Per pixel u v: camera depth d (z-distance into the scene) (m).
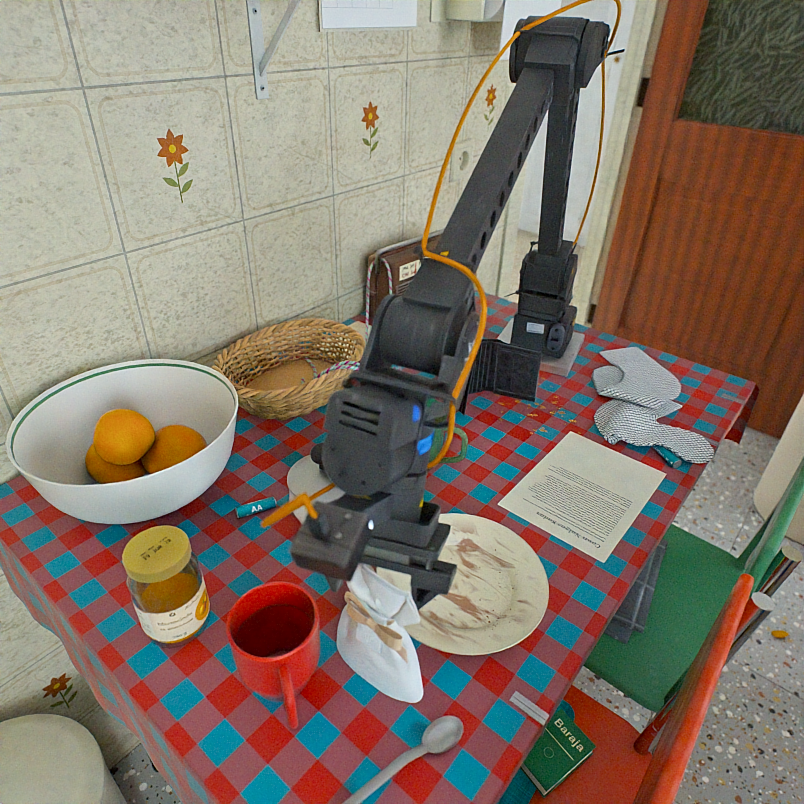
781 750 1.242
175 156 0.802
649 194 2.075
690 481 0.813
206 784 0.489
